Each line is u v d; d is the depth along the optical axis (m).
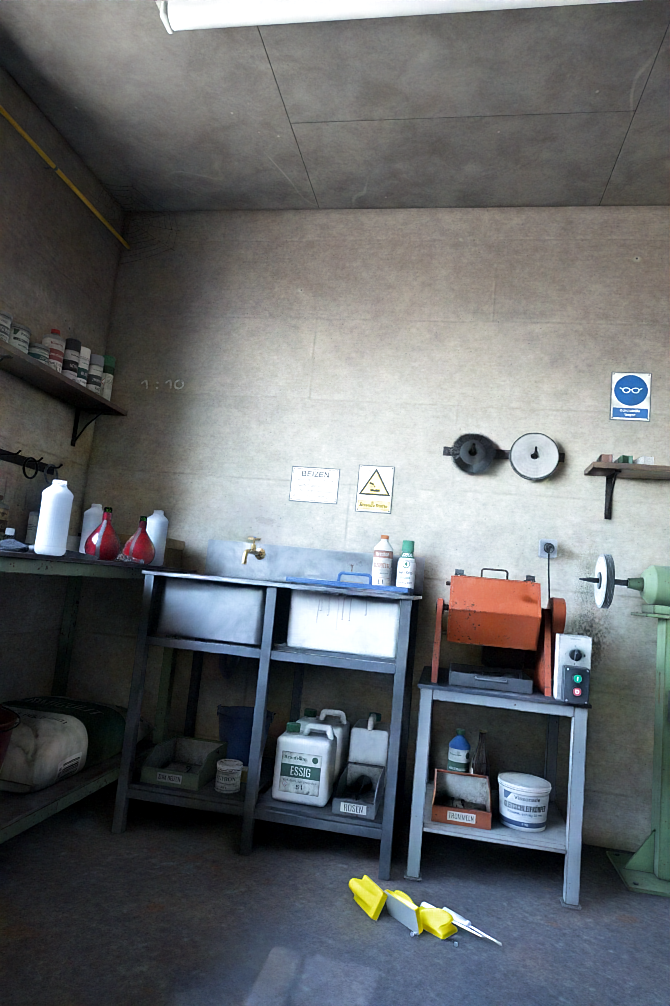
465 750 2.361
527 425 2.686
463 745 2.365
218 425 2.920
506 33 1.963
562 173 2.575
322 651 2.138
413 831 2.012
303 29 2.018
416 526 2.705
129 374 3.032
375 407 2.807
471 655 2.595
